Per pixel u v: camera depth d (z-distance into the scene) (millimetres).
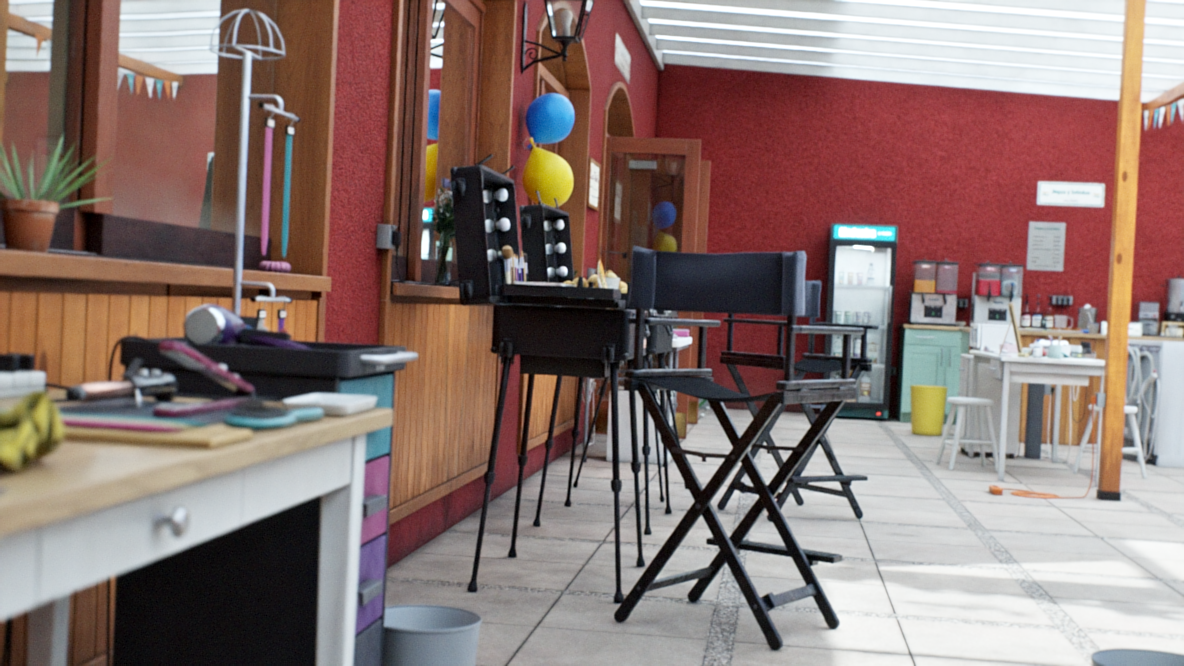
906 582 5274
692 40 13382
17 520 1182
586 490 7462
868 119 14054
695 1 11221
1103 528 6953
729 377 14257
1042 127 13847
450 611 3044
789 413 14026
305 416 2002
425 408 5438
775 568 5435
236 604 2449
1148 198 13731
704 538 6067
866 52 13117
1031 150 13863
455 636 2855
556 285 4485
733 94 14217
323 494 2263
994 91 13899
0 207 2569
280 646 2440
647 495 6099
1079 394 11750
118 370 2891
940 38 11691
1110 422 8081
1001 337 10384
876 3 11046
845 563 5619
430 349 5470
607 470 8414
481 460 6529
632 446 5273
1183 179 13689
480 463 6510
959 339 13407
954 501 7727
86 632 2810
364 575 2648
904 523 6793
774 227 14182
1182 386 10271
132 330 2945
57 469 1391
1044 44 11589
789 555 4553
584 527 6214
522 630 4207
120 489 1366
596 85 9848
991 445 9407
